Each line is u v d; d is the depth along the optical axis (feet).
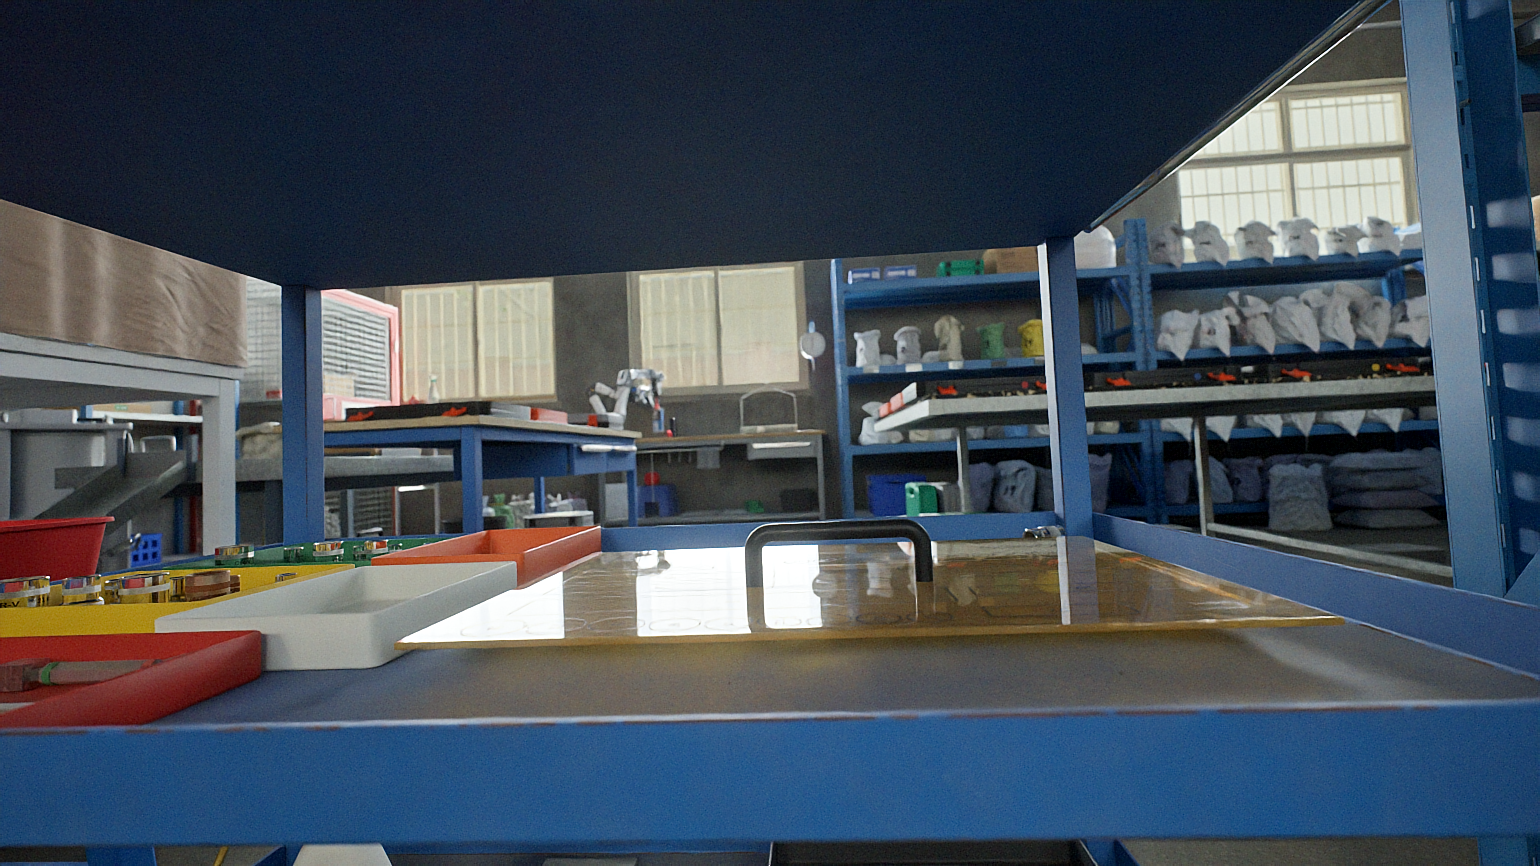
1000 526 2.485
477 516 6.323
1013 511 14.593
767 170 1.749
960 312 17.382
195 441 6.826
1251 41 1.268
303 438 2.577
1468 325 2.023
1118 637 1.210
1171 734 0.626
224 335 4.445
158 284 4.004
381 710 1.004
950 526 2.497
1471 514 2.041
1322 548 8.402
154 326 3.969
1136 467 15.623
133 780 0.691
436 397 18.363
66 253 3.536
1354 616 1.231
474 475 6.321
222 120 1.387
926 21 1.166
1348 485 14.185
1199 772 0.623
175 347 4.092
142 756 0.691
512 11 1.093
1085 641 1.195
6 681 1.137
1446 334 2.094
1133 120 1.562
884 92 1.392
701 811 0.651
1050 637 1.229
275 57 1.186
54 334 3.443
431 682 1.126
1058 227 2.318
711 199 1.929
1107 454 14.977
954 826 0.635
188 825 0.685
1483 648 0.993
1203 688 0.948
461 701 1.028
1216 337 14.518
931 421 11.388
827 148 1.637
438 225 2.040
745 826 0.648
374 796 0.673
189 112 1.352
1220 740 0.623
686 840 0.653
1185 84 1.412
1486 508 1.995
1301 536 13.062
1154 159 1.786
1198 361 16.489
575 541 2.232
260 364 16.962
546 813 0.661
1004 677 1.029
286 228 2.009
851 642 1.252
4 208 3.283
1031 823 0.631
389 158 1.589
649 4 1.091
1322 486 13.665
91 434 9.120
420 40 1.157
